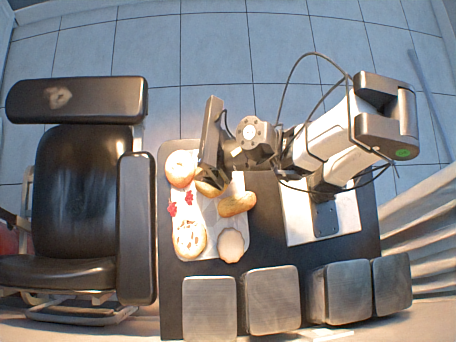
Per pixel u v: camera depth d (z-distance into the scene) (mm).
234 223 848
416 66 2047
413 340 394
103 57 1959
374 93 494
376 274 666
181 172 841
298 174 679
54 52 1959
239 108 1922
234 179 873
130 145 1209
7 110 888
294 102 1949
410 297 656
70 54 1958
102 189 1151
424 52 2123
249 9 2085
